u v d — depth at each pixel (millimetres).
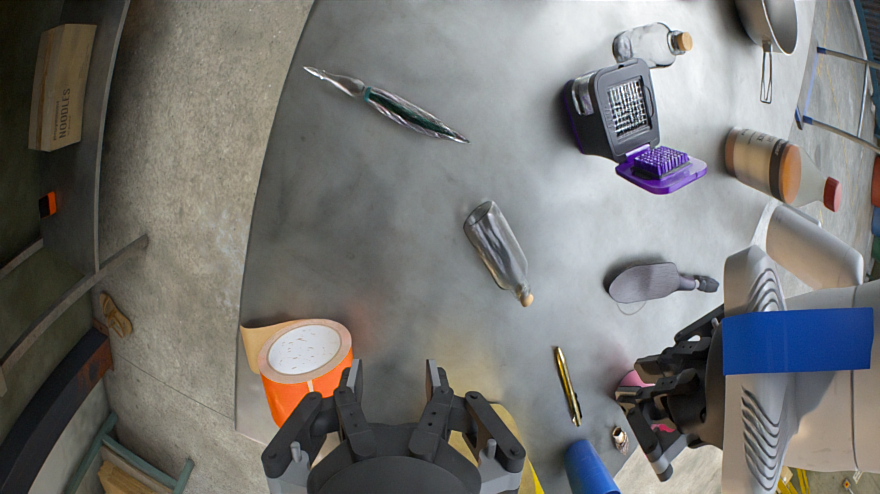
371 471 98
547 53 249
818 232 269
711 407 139
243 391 356
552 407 449
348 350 293
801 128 778
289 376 255
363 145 267
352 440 136
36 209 308
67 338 633
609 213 333
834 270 239
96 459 907
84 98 291
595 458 459
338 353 288
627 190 323
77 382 659
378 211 297
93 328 826
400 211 301
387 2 209
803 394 78
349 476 98
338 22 209
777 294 84
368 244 310
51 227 377
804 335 68
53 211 355
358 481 95
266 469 125
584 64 256
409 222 307
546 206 321
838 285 234
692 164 198
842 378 58
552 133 287
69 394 601
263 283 304
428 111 263
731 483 89
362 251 312
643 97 220
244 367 342
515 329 381
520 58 250
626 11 228
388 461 102
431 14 221
